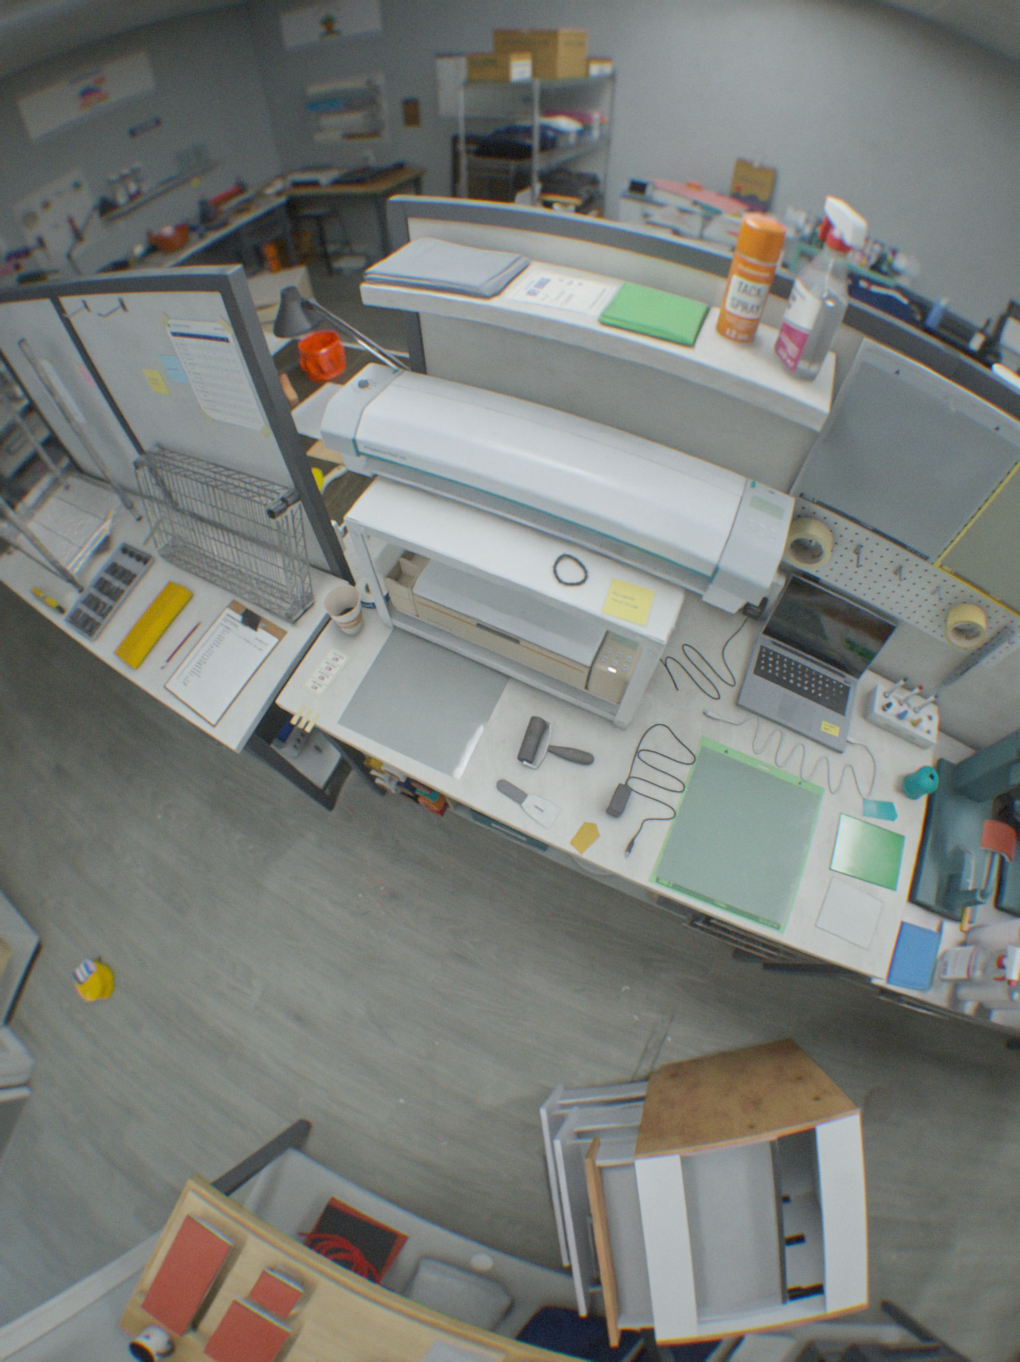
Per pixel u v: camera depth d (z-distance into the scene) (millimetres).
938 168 1786
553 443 912
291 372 2107
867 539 1001
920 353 649
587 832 1165
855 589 1128
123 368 1043
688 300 763
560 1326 1009
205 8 1716
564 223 754
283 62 2508
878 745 1239
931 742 1192
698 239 2534
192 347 892
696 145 2450
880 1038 1649
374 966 1835
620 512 878
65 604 1484
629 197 2605
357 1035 1722
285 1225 1230
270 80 2677
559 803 1193
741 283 637
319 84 2679
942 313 2200
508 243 834
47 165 1819
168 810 2062
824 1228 751
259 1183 1296
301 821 2060
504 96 2546
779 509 855
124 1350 539
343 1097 1617
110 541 1572
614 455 901
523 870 1992
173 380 1015
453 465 941
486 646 1259
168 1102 1543
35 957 1726
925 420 711
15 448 2591
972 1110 1444
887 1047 1629
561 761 1233
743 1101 1129
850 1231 727
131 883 1921
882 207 2215
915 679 1271
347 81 2584
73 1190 1283
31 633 2449
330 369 2018
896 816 1159
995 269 2083
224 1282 729
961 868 1152
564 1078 1664
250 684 1358
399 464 997
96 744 2179
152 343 922
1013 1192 1203
